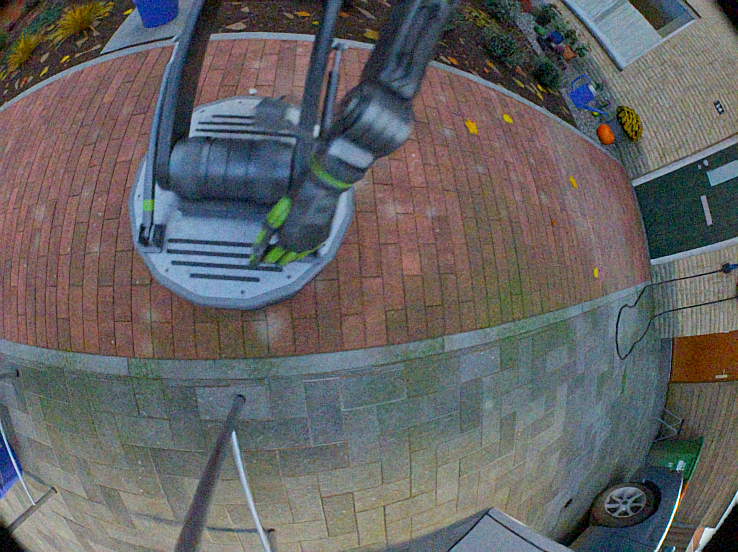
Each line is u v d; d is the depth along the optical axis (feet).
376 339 2.628
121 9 2.110
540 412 3.171
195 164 1.254
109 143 2.038
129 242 2.034
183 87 1.130
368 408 2.479
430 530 2.368
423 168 3.180
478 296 3.088
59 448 1.199
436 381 2.744
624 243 5.086
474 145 3.554
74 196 1.836
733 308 2.288
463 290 3.034
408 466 2.474
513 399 3.034
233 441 1.539
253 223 1.669
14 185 1.378
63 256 1.715
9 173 1.313
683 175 4.226
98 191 1.956
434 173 3.205
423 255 2.945
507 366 3.077
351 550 2.053
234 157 1.322
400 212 2.952
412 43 0.681
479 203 3.353
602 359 3.937
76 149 1.858
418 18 0.654
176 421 1.897
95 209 1.923
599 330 3.988
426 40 0.723
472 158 3.479
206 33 1.120
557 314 3.548
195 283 1.495
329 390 2.405
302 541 1.941
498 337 3.092
